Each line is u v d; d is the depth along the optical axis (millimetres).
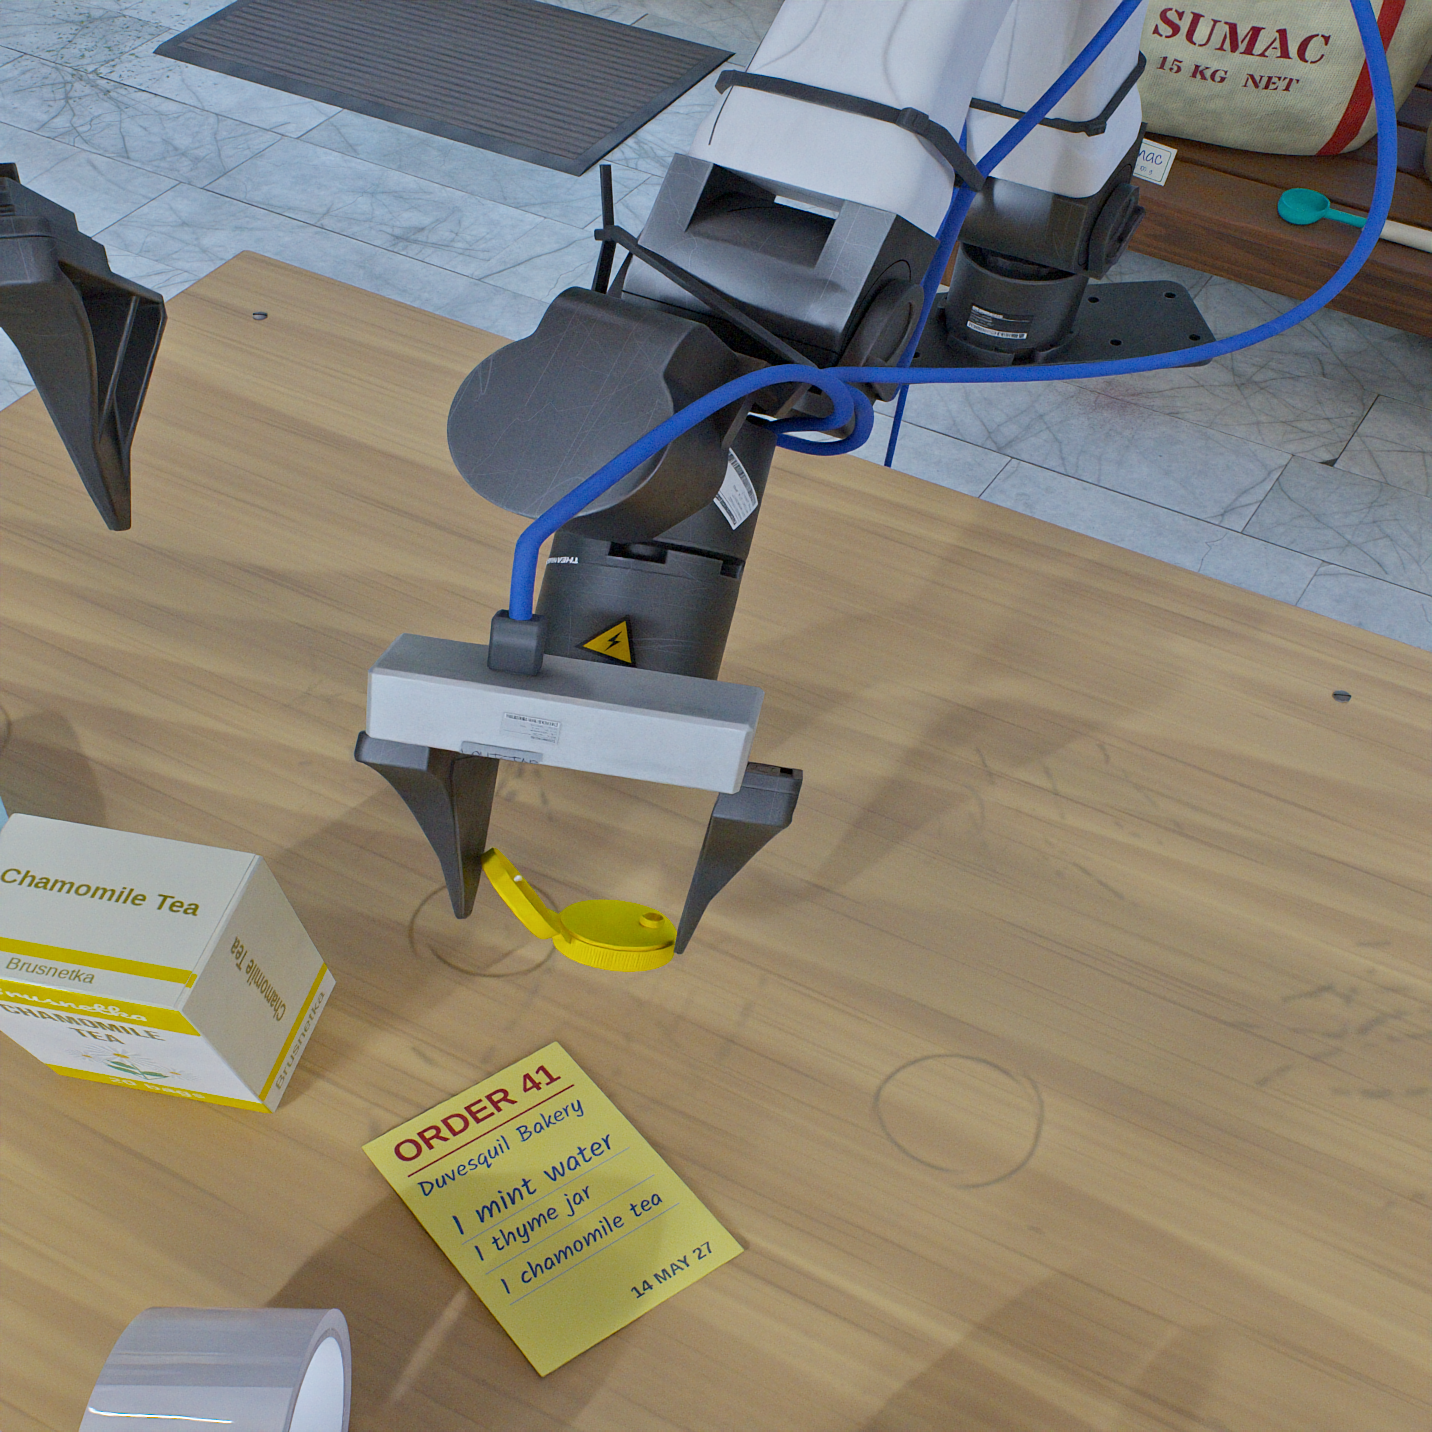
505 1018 551
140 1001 422
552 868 591
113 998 423
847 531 708
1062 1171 523
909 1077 542
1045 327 753
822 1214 511
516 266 2046
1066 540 709
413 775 445
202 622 662
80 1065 510
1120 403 1914
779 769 454
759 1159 522
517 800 610
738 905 583
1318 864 603
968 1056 548
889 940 576
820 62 418
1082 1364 484
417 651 380
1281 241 1718
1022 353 770
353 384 760
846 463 736
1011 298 734
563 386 381
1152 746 637
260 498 709
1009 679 656
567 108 2274
